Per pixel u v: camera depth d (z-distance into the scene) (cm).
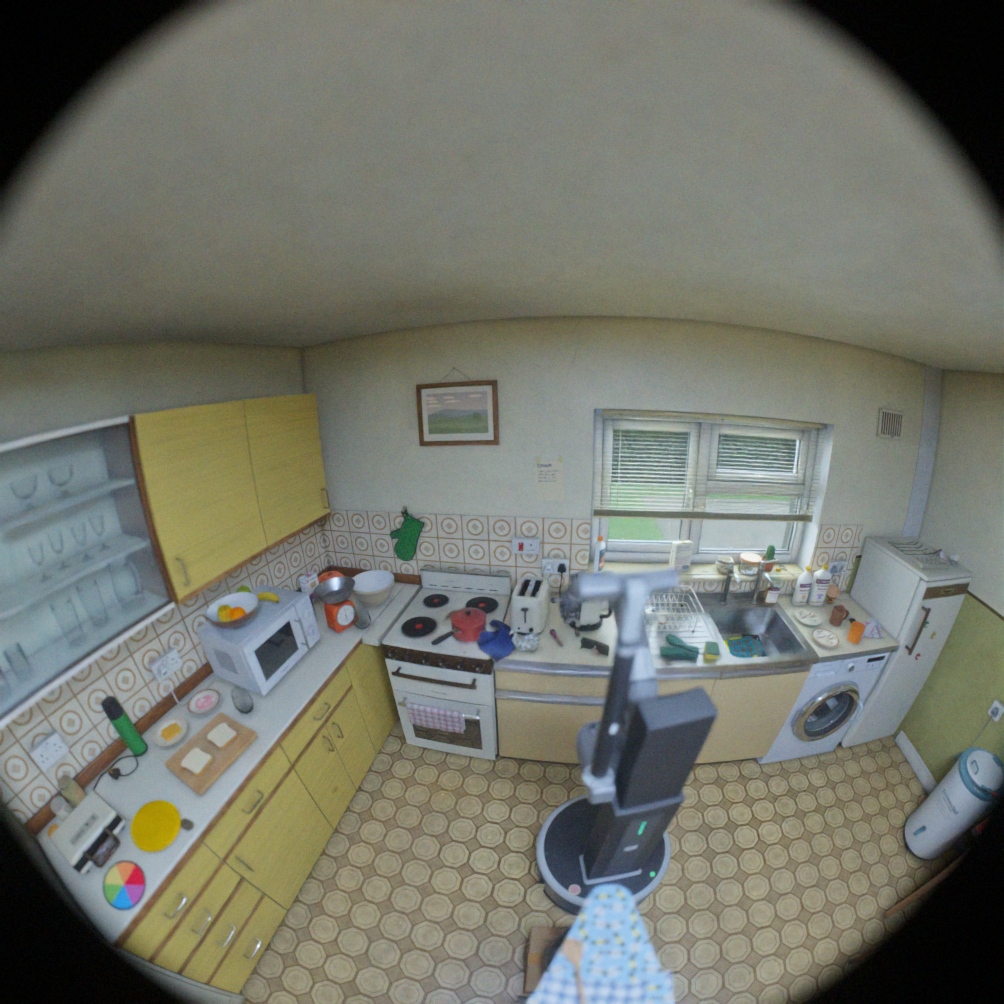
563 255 85.2
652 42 16.5
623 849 89.1
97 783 60.6
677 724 70.9
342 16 12.9
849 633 130.1
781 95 17.6
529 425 185.3
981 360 69.4
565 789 168.2
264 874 82.0
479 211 60.0
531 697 160.1
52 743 49.9
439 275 100.1
